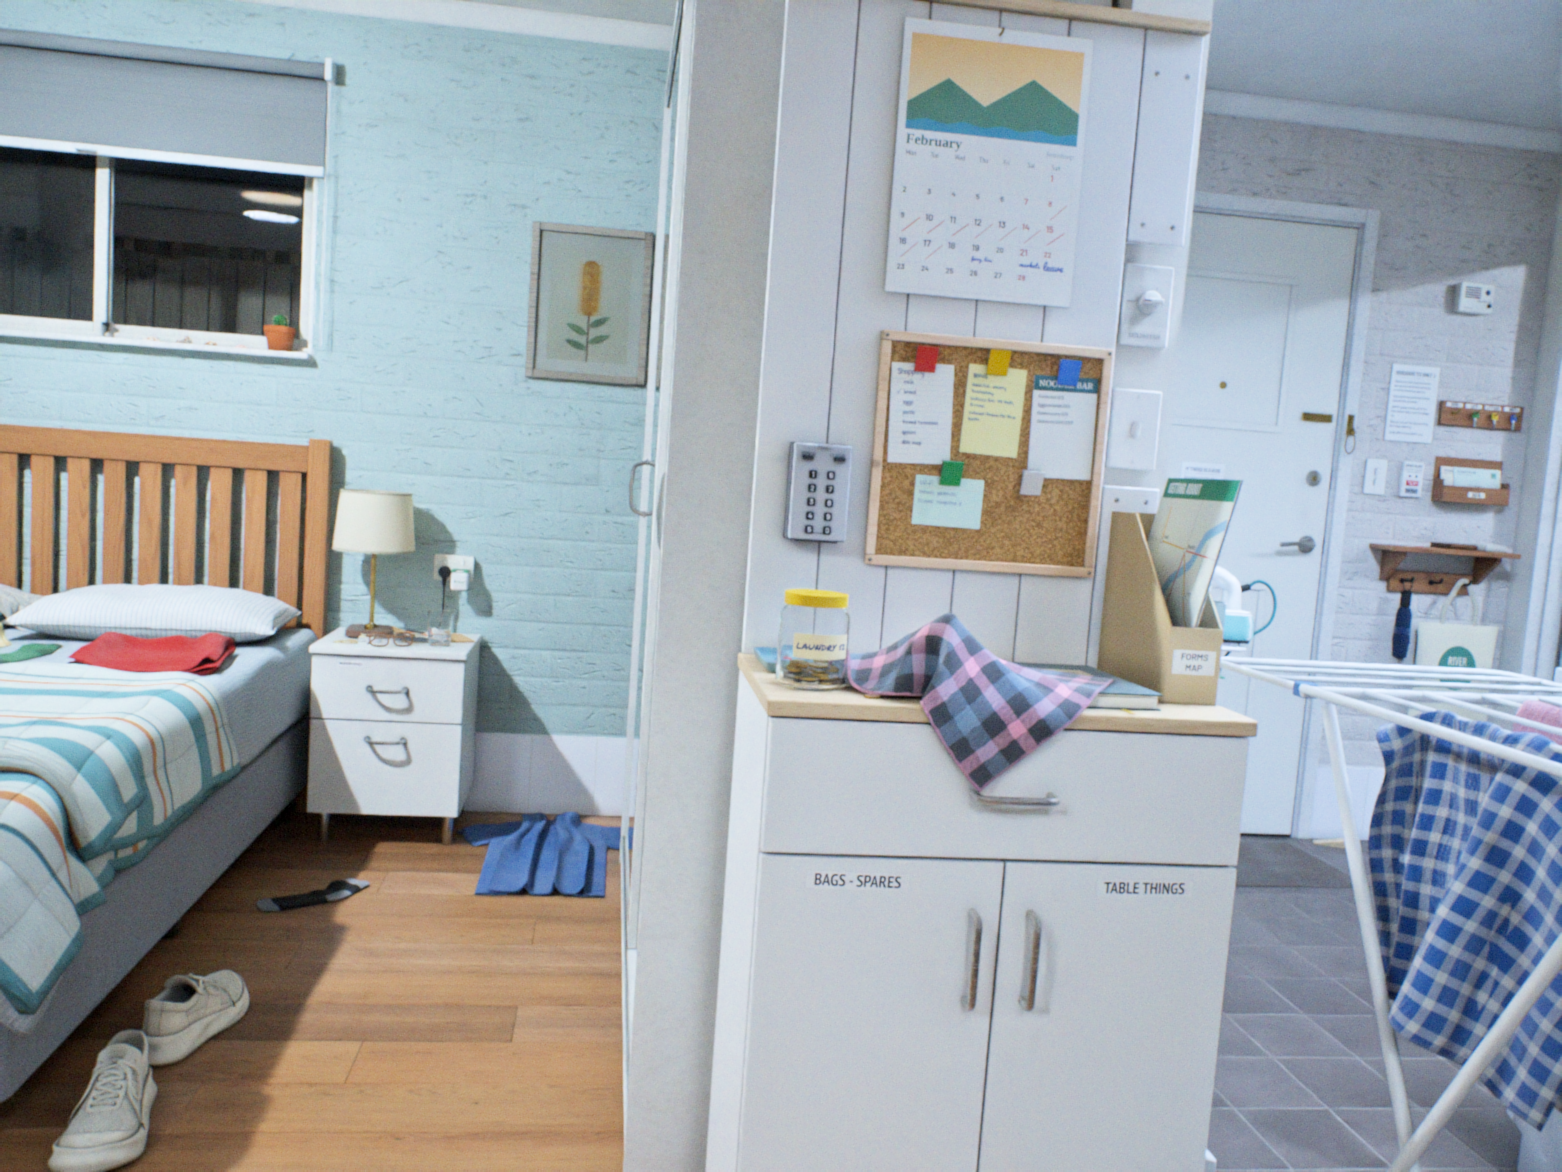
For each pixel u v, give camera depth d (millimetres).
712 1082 1836
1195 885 1537
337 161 3630
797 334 1735
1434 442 4163
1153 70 1761
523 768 3872
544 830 3711
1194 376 4034
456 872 3307
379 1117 2082
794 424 1747
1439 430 4159
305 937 2808
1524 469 4205
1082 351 1776
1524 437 4202
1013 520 1794
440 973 2667
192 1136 1987
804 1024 1490
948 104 1724
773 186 1787
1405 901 1406
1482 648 4203
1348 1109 2347
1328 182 4023
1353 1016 2780
